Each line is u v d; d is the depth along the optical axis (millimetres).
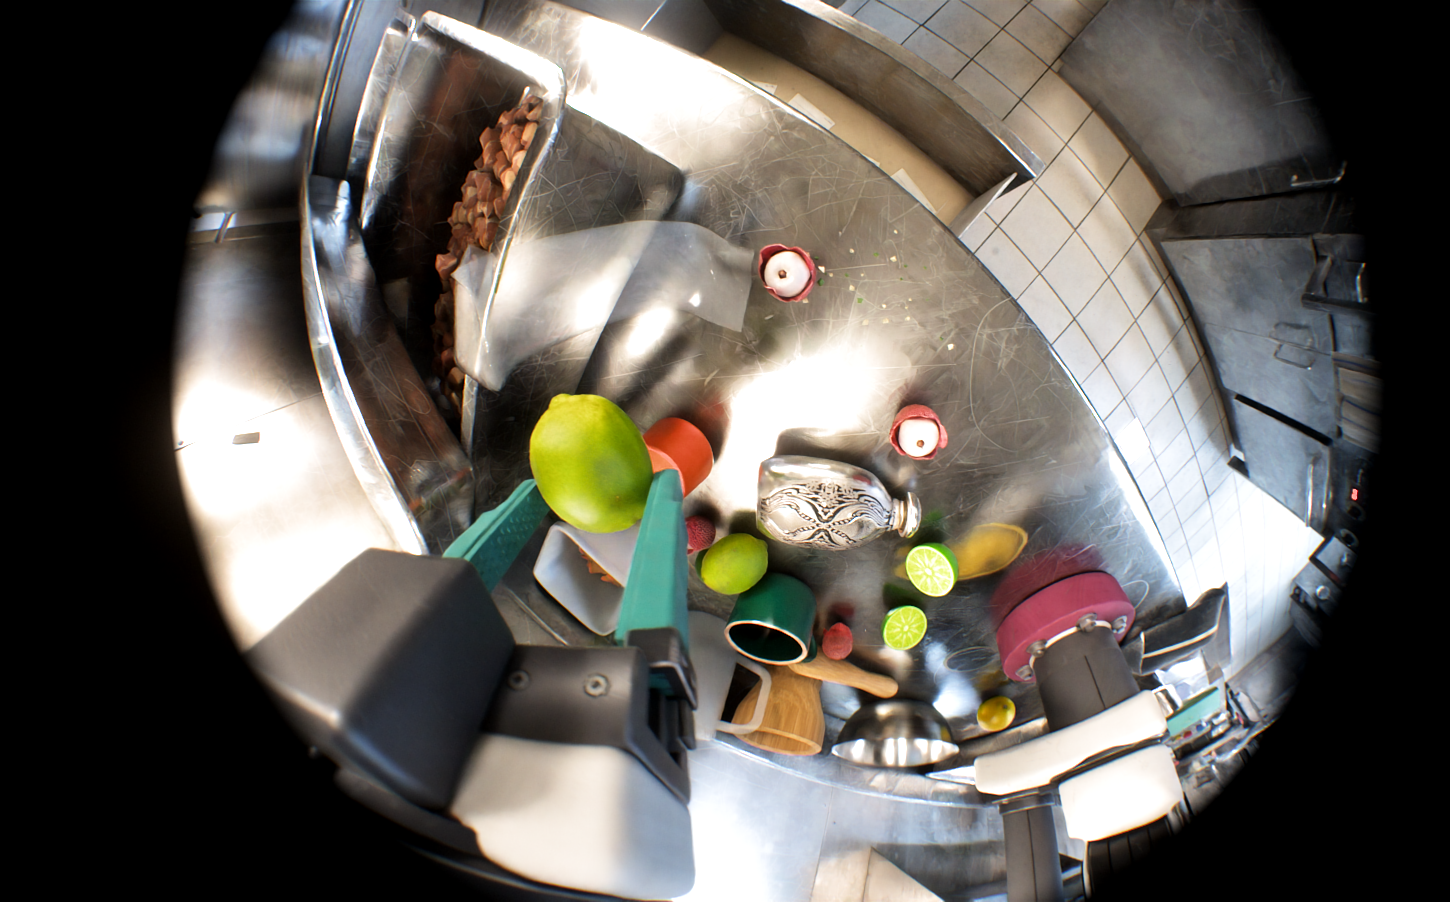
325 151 137
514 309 162
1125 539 216
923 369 233
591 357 306
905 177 383
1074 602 213
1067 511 228
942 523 262
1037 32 624
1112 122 630
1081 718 127
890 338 233
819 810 270
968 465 243
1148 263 752
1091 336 895
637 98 223
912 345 230
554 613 332
